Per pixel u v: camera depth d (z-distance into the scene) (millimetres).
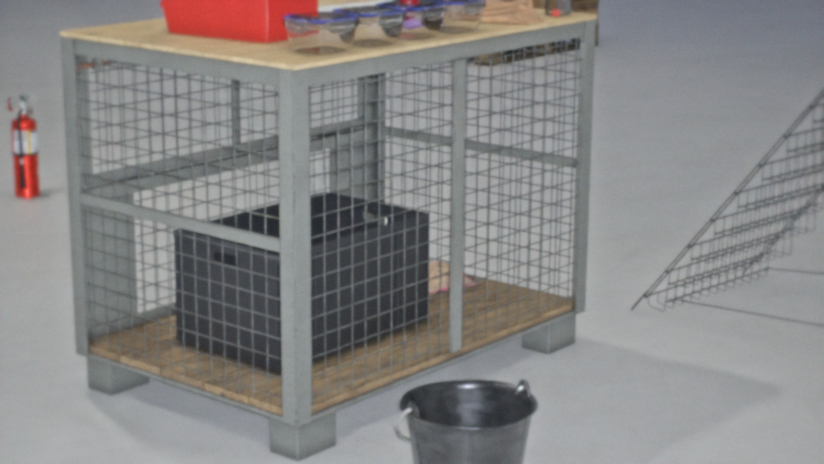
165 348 4407
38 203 6538
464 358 4443
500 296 4892
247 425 4234
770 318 5145
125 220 4230
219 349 4345
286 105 3763
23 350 4797
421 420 3554
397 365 4288
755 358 4773
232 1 4085
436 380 4573
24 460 4001
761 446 4120
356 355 4363
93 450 4065
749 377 4615
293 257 3845
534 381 4571
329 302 4305
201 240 4053
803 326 5068
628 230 6190
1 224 6212
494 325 4535
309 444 4023
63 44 4241
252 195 6695
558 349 4825
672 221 6327
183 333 4173
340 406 4069
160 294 5349
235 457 4028
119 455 4035
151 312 4641
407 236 4512
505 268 5675
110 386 4428
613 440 4152
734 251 5325
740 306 5265
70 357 4740
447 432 3539
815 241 6053
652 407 4381
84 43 4194
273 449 4051
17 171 6603
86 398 4417
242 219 4553
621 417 4308
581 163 4718
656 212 6465
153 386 4511
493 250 5901
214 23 4132
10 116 8319
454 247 4314
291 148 3779
